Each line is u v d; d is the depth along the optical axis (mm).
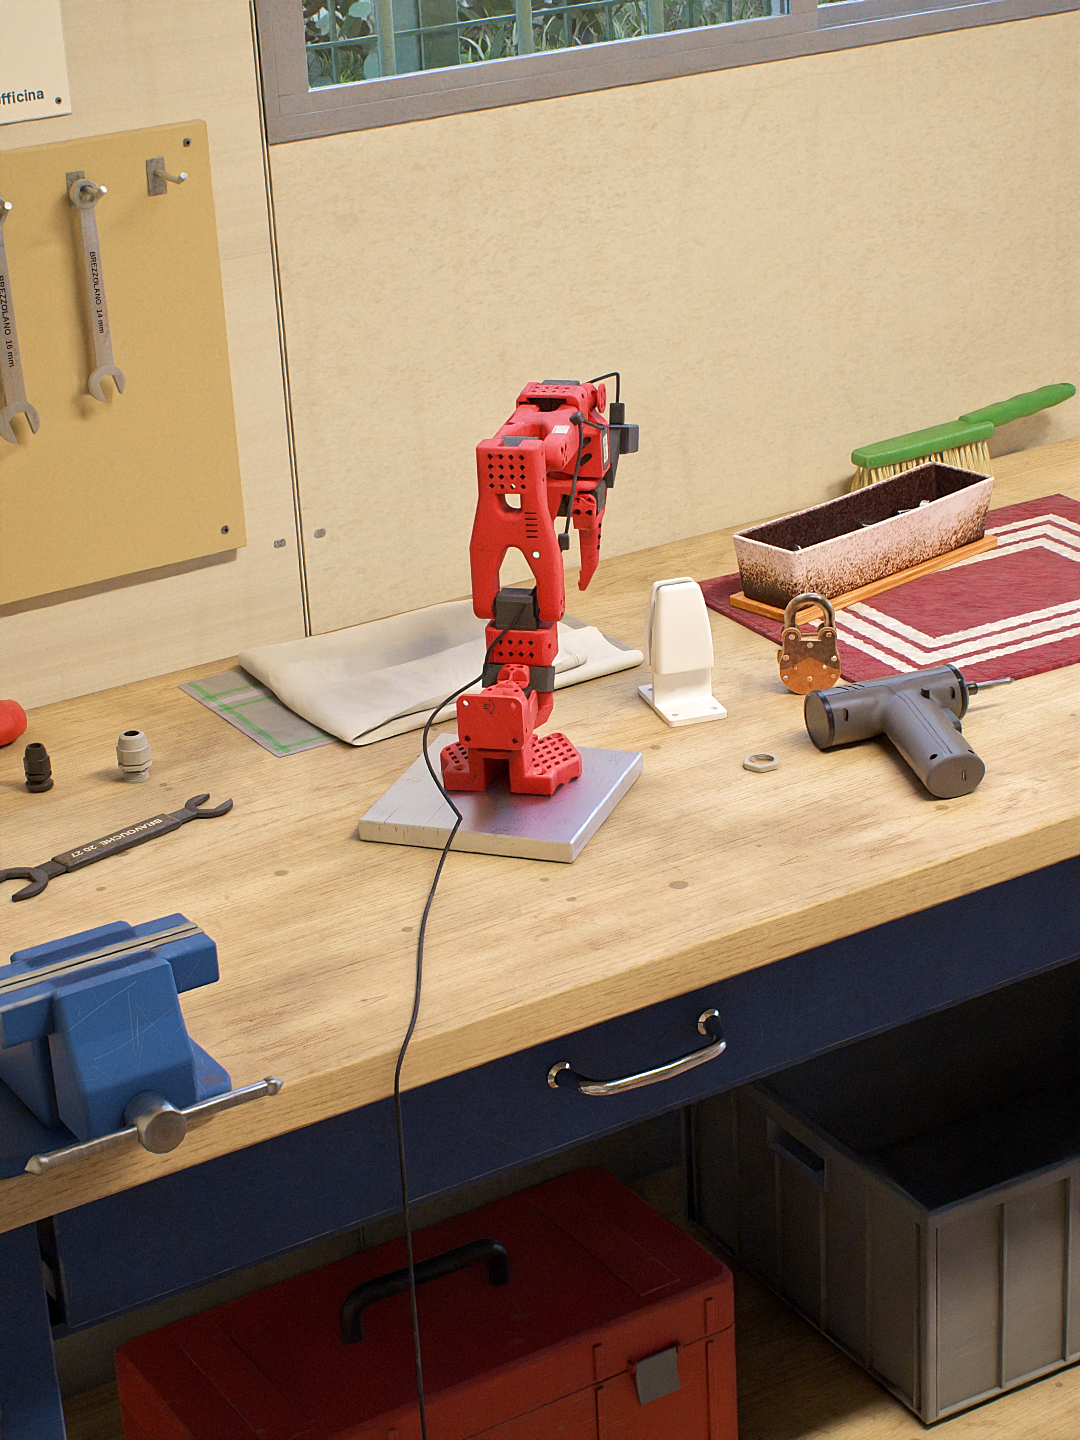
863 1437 2493
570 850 2087
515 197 2532
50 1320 1872
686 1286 2379
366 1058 1847
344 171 2435
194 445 2420
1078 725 2279
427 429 2557
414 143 2462
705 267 2665
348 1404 2253
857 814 2146
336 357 2486
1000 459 2915
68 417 2351
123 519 2406
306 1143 1912
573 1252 2434
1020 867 2115
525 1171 2888
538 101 2515
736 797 2185
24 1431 1864
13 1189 1734
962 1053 2925
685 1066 2012
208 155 2346
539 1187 2531
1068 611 2500
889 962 2152
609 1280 2393
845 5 2683
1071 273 2909
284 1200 1917
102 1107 1687
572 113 2537
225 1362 2309
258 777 2266
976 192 2810
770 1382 2573
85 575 2403
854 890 2033
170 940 1734
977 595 2547
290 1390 2274
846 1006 2142
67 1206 1759
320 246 2444
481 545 2182
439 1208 2843
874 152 2728
